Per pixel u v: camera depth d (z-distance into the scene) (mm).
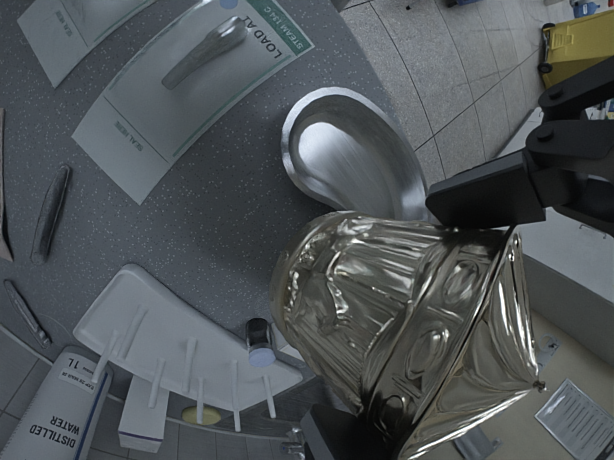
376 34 842
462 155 1349
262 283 205
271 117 147
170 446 230
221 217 168
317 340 68
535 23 957
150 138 126
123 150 121
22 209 100
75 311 153
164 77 102
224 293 198
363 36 836
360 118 148
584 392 365
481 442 574
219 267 185
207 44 99
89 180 120
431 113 1132
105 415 184
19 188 93
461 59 1009
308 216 190
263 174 164
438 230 63
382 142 165
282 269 99
